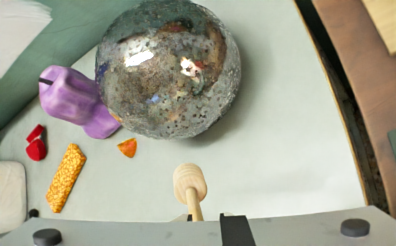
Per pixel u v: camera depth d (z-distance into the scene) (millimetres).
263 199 307
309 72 304
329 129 282
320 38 639
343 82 865
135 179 413
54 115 397
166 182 382
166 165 387
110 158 450
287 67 319
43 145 554
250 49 350
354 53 278
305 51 310
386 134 248
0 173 550
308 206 279
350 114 843
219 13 387
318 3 309
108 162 451
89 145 486
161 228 64
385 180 241
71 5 440
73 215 480
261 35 345
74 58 565
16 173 580
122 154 437
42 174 562
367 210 63
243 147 332
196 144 367
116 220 420
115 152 446
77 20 474
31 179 588
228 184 333
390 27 250
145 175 404
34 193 571
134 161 420
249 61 348
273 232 59
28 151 552
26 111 661
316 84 297
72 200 488
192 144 371
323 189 274
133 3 468
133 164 420
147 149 411
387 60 257
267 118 322
